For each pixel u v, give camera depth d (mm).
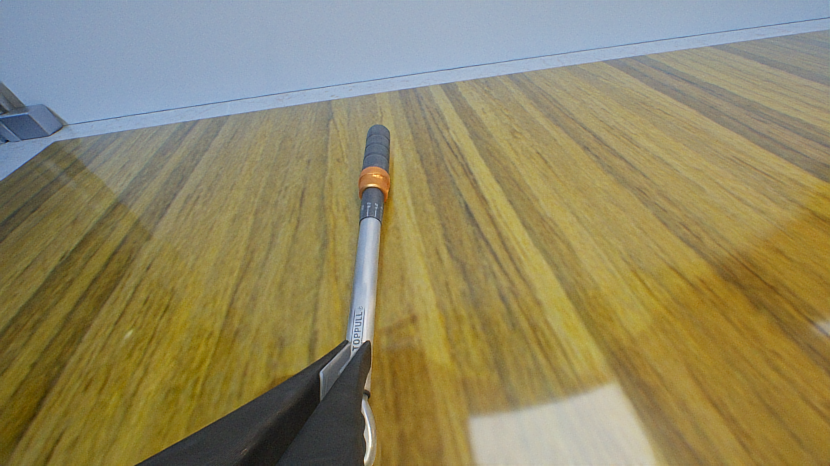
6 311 225
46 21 392
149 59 440
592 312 190
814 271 199
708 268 206
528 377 166
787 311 181
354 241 249
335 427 79
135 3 396
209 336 198
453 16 471
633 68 466
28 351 200
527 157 316
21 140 450
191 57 448
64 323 214
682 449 139
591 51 538
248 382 176
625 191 268
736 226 230
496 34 500
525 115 383
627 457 139
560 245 230
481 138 351
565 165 302
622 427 147
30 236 286
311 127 404
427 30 478
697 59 474
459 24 480
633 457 139
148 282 235
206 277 234
